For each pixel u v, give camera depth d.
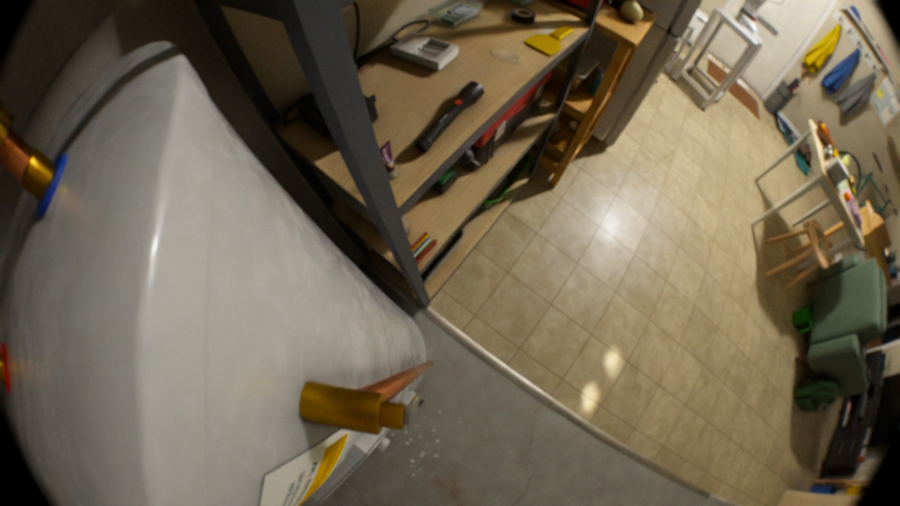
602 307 1.234
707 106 1.693
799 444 0.768
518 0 0.652
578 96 1.018
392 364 0.467
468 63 0.557
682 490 0.860
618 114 1.308
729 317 1.192
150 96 0.085
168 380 0.060
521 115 0.880
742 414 0.976
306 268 0.211
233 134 0.163
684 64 1.674
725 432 0.953
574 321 1.213
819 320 0.924
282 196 0.228
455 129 0.490
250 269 0.129
